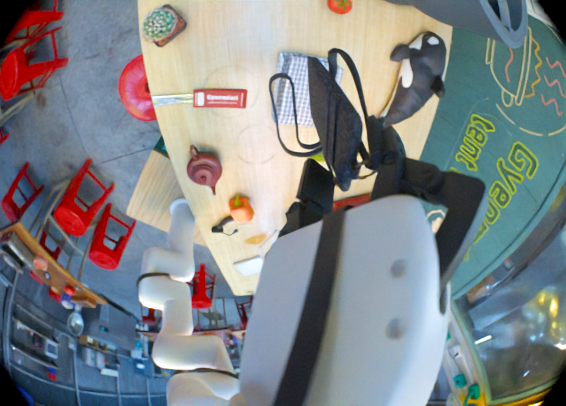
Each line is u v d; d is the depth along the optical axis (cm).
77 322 162.0
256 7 29.0
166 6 20.2
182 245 59.2
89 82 66.1
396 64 43.6
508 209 66.1
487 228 82.8
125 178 121.7
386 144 10.0
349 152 11.6
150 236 169.4
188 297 48.2
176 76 35.9
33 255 51.6
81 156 94.9
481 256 88.0
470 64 65.3
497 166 70.5
